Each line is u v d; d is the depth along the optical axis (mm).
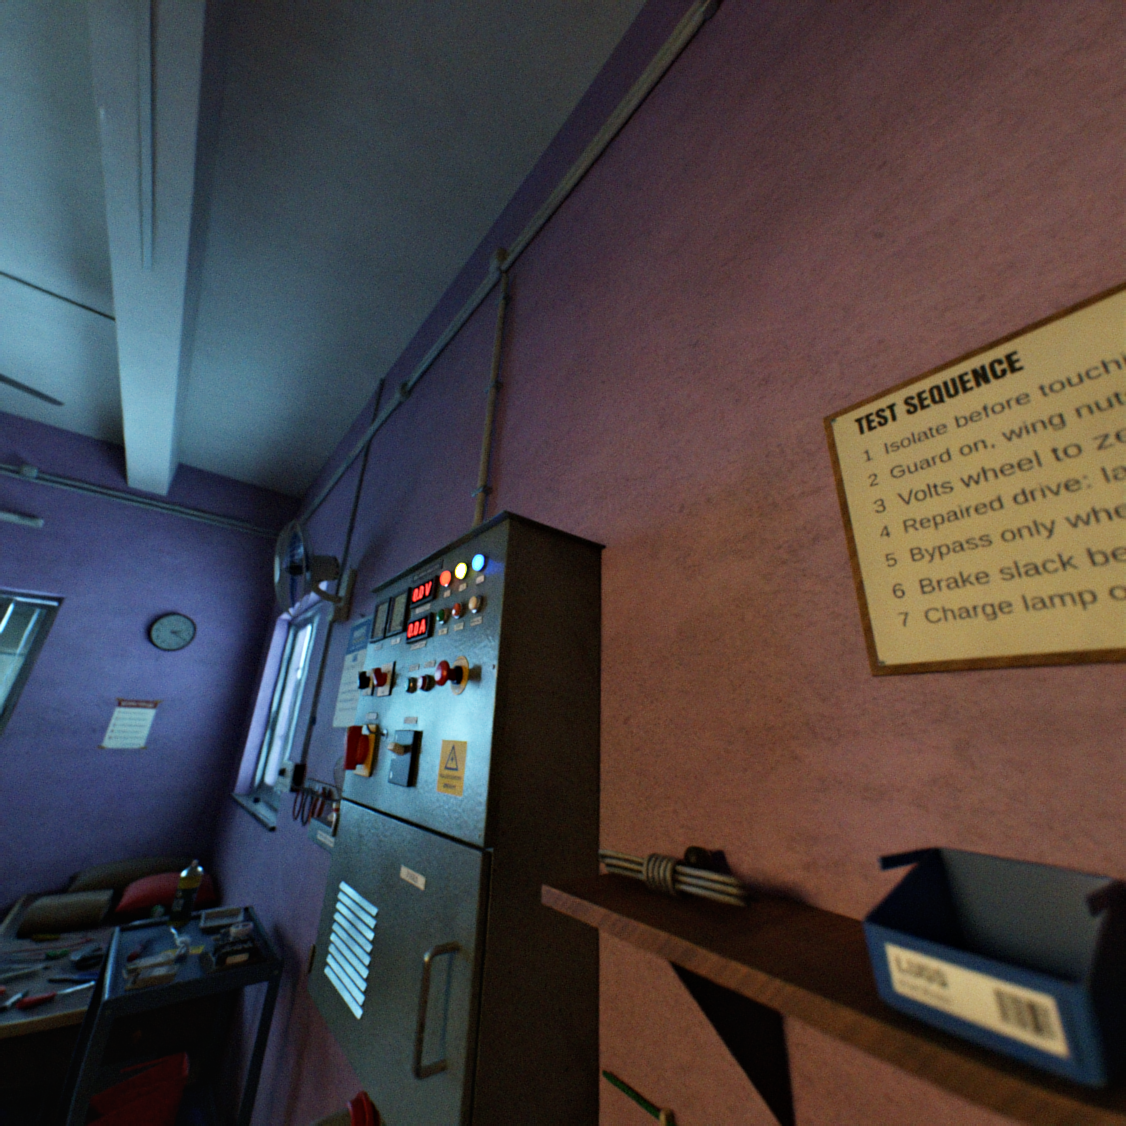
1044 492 444
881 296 620
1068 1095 240
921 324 573
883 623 516
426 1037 622
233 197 1938
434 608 946
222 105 1662
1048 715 412
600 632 866
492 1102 561
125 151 1528
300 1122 1276
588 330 1170
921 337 569
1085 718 396
